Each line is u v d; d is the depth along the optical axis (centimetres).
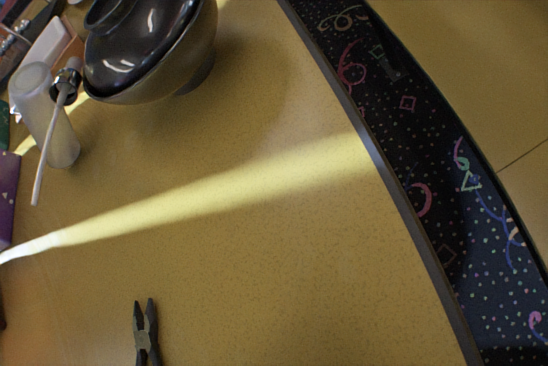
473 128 46.2
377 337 17.2
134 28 21.8
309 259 20.2
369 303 18.0
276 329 19.8
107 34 22.7
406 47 54.9
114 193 29.8
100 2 24.1
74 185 33.3
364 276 18.5
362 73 111.0
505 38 47.0
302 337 19.0
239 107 26.1
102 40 22.8
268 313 20.3
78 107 37.9
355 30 117.4
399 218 18.6
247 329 20.5
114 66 22.5
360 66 112.1
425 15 54.9
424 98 99.0
